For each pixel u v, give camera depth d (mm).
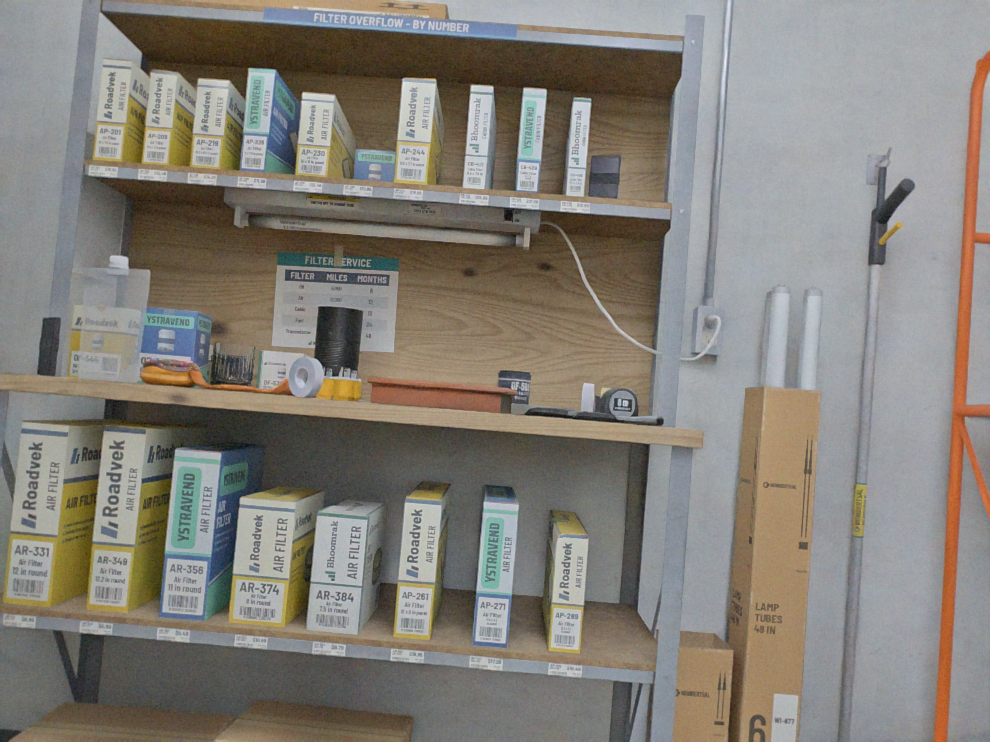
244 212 1749
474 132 1619
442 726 1848
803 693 1834
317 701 1857
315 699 1857
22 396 1905
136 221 1911
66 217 1615
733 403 1868
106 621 1421
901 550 1845
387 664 1857
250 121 1626
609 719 1841
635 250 1883
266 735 1538
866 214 1883
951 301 1869
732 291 1881
